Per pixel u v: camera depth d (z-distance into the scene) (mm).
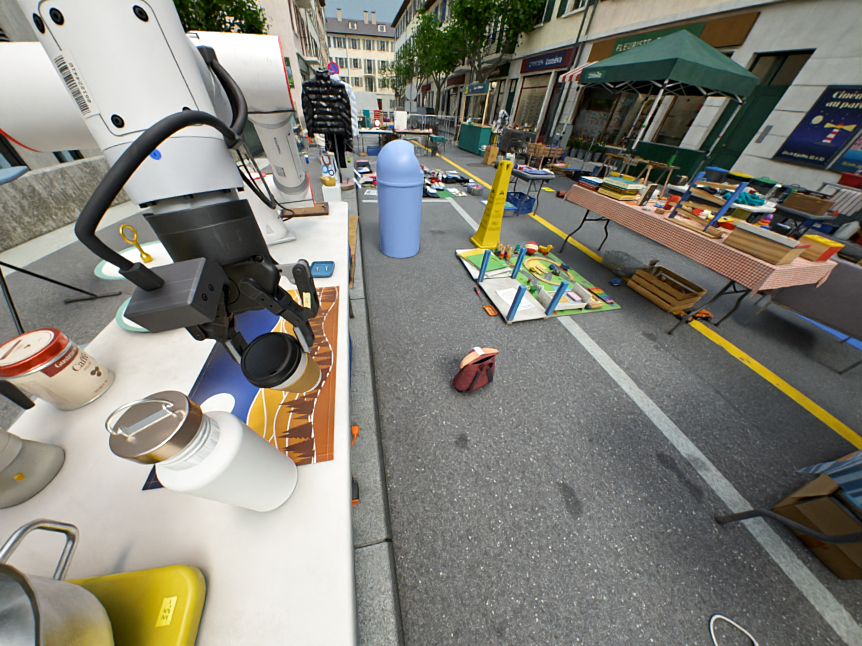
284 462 309
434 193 4573
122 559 264
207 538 288
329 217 1138
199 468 191
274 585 261
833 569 817
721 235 1547
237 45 410
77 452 346
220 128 155
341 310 634
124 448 151
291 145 636
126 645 197
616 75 3926
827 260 1413
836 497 884
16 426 364
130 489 318
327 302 652
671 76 3231
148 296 141
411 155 2048
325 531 302
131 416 166
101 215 110
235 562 273
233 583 259
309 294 241
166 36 133
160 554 271
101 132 135
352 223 3007
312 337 283
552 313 2021
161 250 582
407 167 2062
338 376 482
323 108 3356
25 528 178
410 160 2051
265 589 258
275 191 811
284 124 553
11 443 283
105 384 426
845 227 3048
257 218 841
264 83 450
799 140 4468
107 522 288
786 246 1230
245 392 442
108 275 479
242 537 291
